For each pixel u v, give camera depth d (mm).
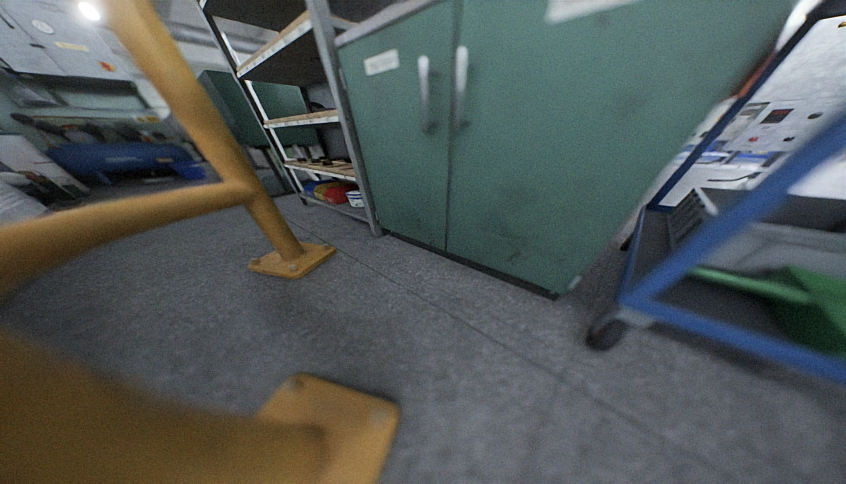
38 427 82
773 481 285
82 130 1989
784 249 363
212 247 923
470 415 358
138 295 648
